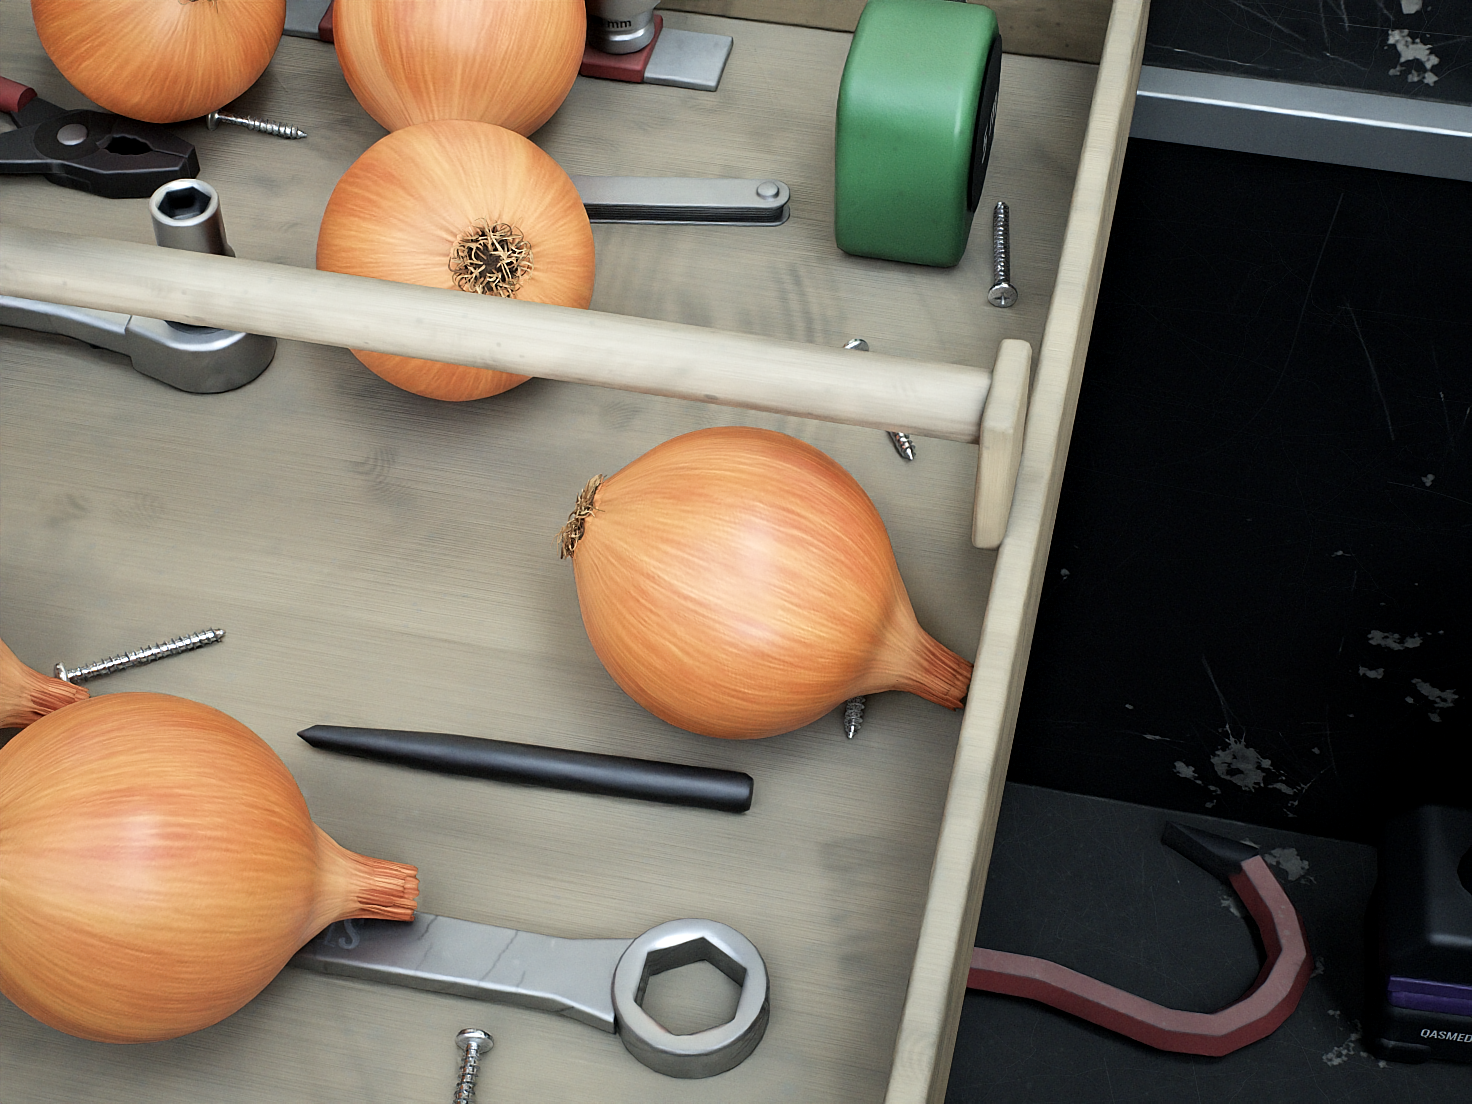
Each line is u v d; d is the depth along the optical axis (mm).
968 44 711
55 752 533
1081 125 794
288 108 807
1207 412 939
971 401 569
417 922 593
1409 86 805
